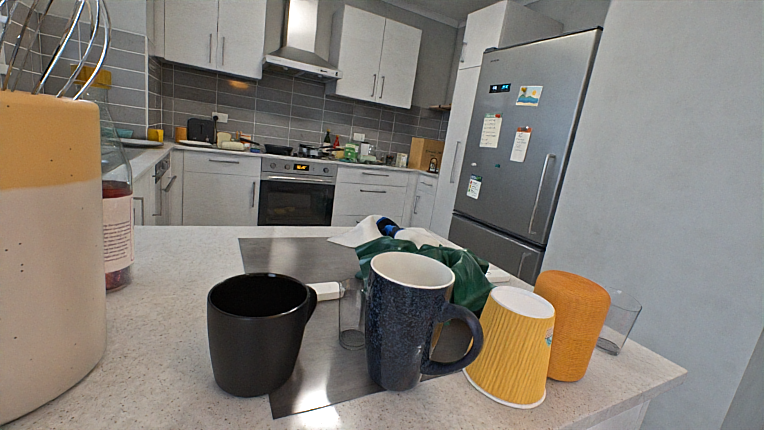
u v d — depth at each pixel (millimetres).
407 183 3070
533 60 1821
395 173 2981
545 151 1738
